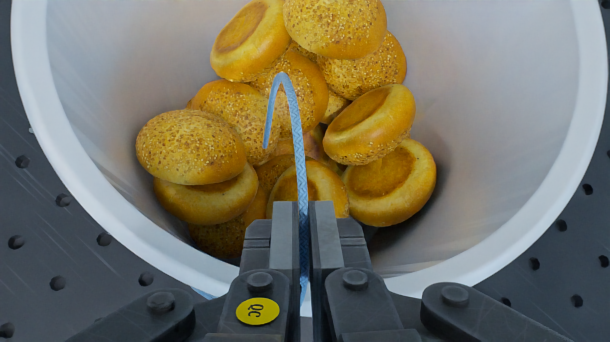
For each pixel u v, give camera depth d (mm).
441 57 391
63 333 433
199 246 427
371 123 361
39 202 460
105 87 311
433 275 218
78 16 269
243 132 394
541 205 232
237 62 380
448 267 220
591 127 244
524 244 225
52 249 450
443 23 374
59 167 210
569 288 498
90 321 438
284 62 417
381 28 369
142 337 90
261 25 377
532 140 279
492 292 488
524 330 91
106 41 309
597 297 499
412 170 375
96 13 290
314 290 113
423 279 216
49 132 212
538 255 504
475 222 271
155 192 368
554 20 282
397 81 418
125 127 348
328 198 368
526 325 92
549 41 286
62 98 228
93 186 209
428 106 425
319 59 421
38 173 467
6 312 432
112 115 320
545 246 507
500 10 322
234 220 405
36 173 467
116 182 242
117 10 314
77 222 459
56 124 215
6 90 485
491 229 237
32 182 464
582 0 267
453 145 384
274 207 139
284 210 137
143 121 397
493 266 220
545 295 493
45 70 223
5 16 505
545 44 289
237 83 401
